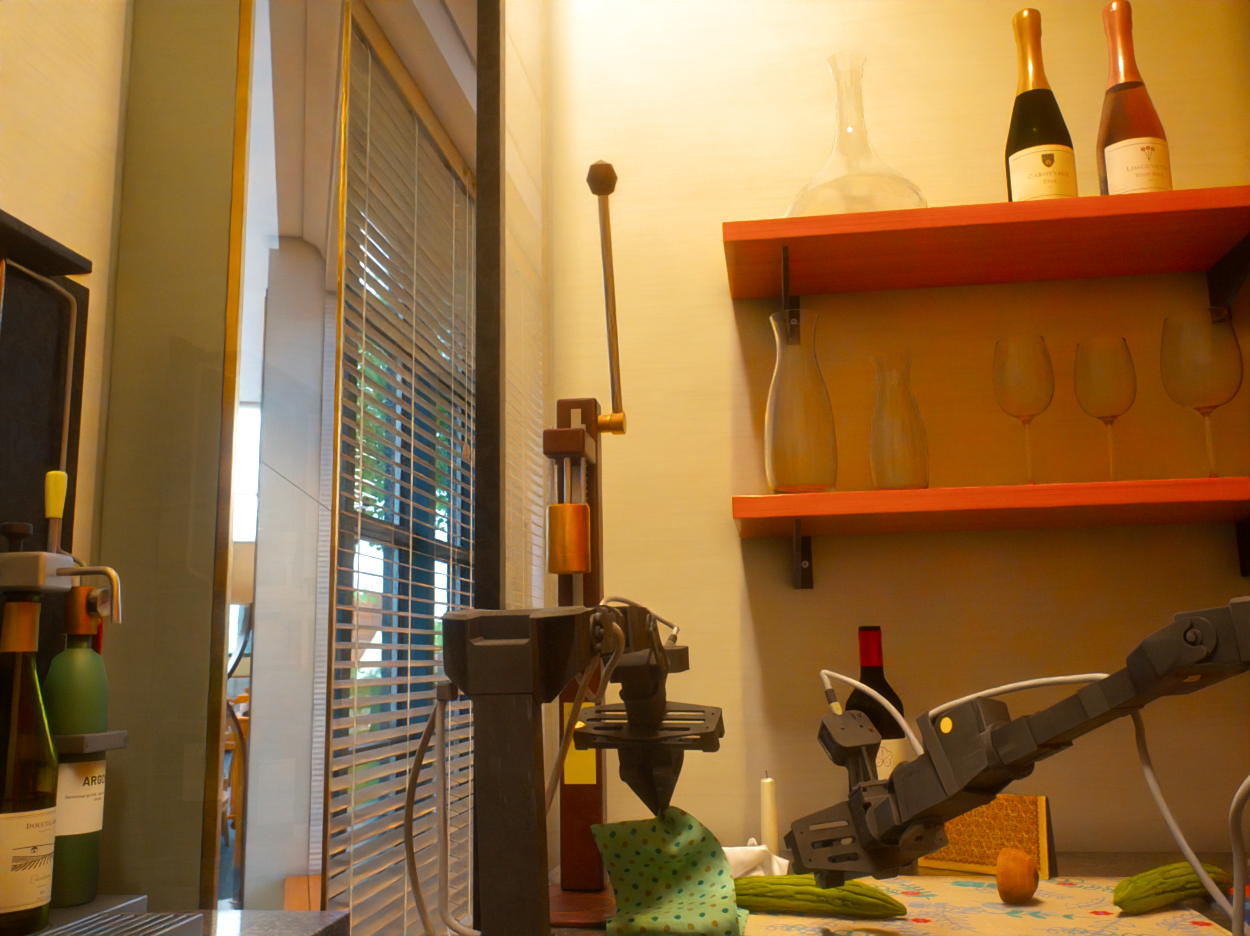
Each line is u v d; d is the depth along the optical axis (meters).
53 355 1.210
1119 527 1.530
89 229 1.358
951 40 1.682
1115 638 1.506
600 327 1.680
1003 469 1.564
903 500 1.339
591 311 1.686
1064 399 1.569
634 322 1.674
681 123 1.718
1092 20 1.657
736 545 1.597
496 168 1.333
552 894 1.220
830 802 1.520
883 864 0.993
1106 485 1.310
